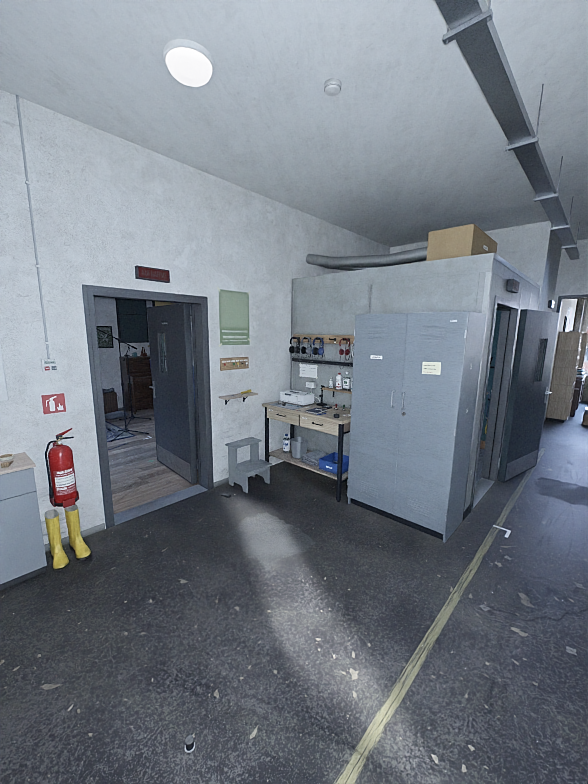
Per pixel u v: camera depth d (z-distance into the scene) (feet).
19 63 6.530
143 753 4.756
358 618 7.057
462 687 5.706
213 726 5.092
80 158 8.440
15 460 7.856
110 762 4.652
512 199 12.729
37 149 7.820
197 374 12.135
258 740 4.926
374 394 10.471
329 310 13.206
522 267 15.907
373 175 10.953
